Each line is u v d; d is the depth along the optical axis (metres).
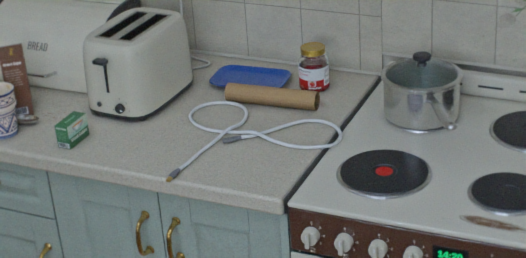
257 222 2.060
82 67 2.427
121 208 2.211
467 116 2.245
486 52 2.307
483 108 2.275
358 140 2.175
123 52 2.223
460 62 2.342
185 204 2.118
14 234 2.389
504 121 2.196
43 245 2.364
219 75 2.477
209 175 2.064
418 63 2.193
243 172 2.067
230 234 2.114
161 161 2.128
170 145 2.189
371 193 1.967
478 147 2.117
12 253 2.427
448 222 1.871
